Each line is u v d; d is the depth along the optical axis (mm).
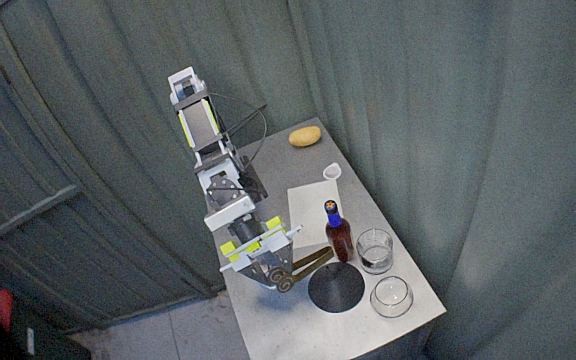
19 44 664
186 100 725
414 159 660
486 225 476
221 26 970
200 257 1597
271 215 978
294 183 1051
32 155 884
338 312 732
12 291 1166
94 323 1590
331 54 901
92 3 751
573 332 305
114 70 893
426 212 707
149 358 1539
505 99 336
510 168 372
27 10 624
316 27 933
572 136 256
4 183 852
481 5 332
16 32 637
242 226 654
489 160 412
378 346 658
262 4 980
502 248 448
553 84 258
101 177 1088
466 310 675
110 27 825
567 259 331
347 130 1086
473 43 370
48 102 826
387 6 523
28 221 1012
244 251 652
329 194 998
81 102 902
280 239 650
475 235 522
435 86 472
